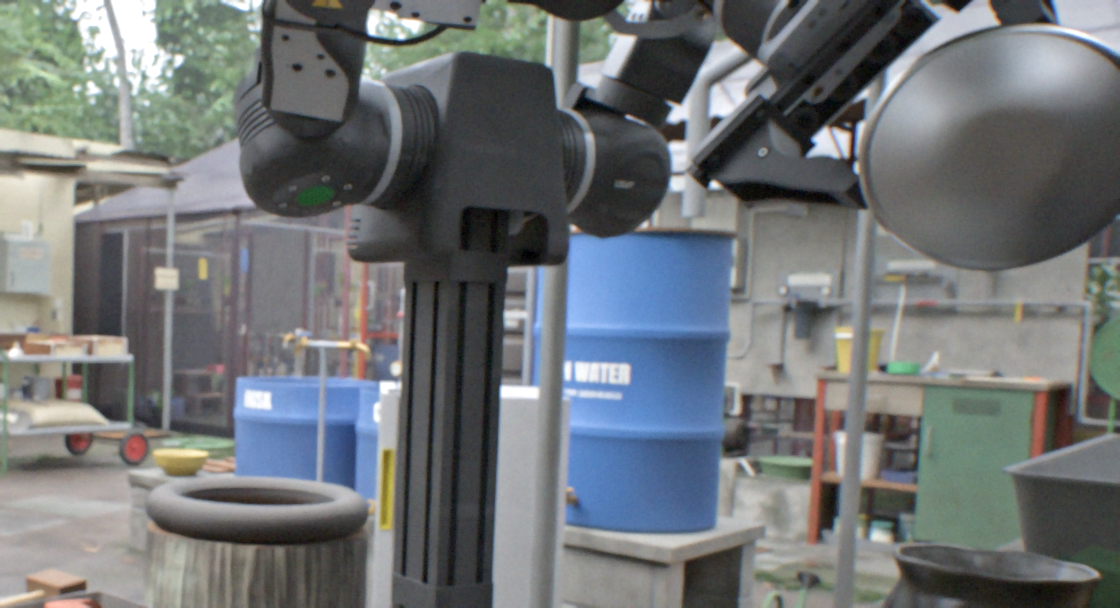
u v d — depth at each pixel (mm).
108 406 11408
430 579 914
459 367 911
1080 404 4895
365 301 6874
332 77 724
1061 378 4993
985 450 4813
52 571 2222
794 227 5821
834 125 5402
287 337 8447
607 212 952
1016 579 653
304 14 655
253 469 4351
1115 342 4672
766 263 5931
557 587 2683
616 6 595
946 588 678
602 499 3287
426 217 846
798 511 5438
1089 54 390
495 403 922
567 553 3346
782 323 5857
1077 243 406
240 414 4411
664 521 3255
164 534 2162
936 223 419
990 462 4801
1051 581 649
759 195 543
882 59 583
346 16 650
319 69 719
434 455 908
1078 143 387
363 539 2203
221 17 41049
